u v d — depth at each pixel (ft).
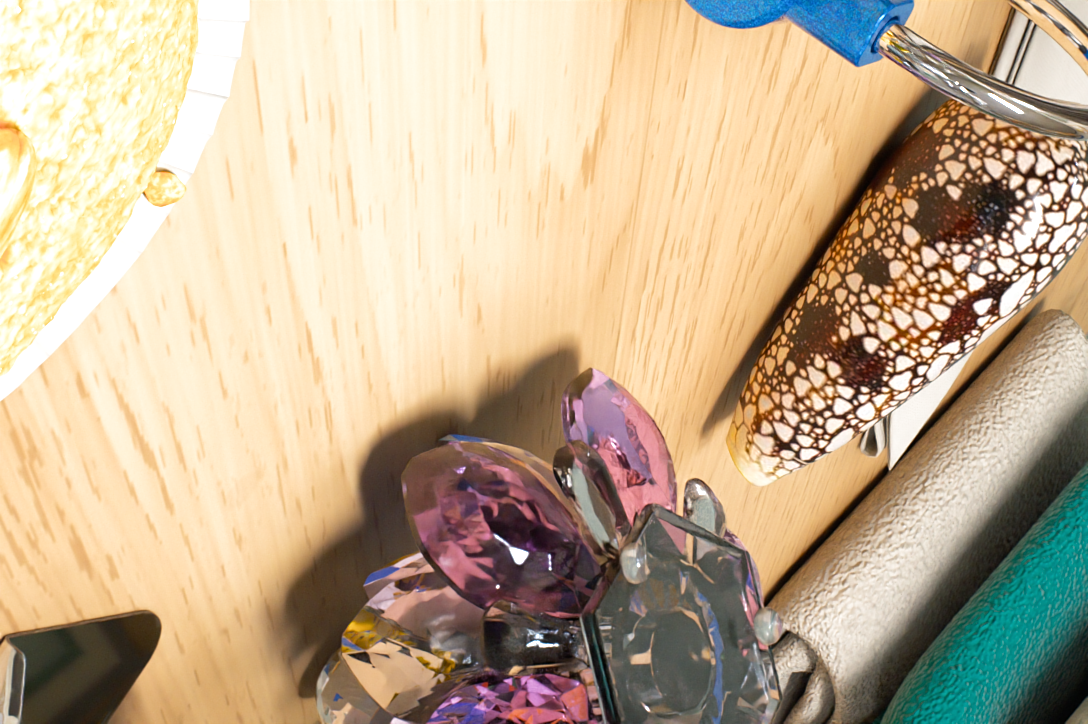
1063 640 2.137
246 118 0.713
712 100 1.067
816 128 1.241
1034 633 2.100
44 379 0.714
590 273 1.087
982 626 2.077
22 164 0.493
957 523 2.173
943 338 1.351
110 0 0.511
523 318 1.051
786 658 2.168
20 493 0.751
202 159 0.707
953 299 1.334
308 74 0.727
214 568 0.940
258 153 0.734
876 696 2.162
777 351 1.411
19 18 0.483
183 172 0.617
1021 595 2.094
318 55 0.725
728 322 1.357
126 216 0.593
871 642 2.111
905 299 1.344
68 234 0.555
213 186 0.724
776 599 2.131
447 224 0.903
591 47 0.905
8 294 0.547
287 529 0.980
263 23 0.683
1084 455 2.343
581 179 0.993
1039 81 1.596
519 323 1.051
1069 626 2.138
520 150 0.915
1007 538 2.254
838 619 2.093
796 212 1.320
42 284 0.564
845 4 0.824
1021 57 1.496
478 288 0.978
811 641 2.100
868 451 2.005
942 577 2.170
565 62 0.893
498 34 0.826
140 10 0.524
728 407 1.501
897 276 1.344
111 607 0.877
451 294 0.956
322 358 0.888
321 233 0.813
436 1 0.768
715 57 1.032
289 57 0.710
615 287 1.133
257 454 0.898
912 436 2.013
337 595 1.095
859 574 2.108
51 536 0.792
